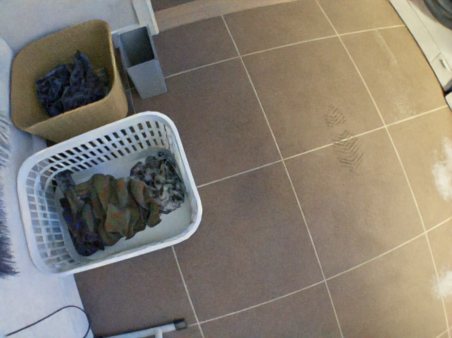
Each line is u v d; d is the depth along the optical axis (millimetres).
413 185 1130
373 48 1283
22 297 717
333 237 1090
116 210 937
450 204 1107
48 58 1105
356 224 1099
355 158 1159
